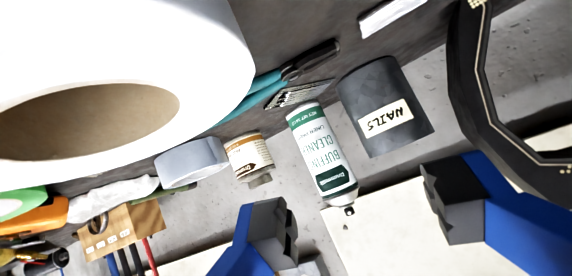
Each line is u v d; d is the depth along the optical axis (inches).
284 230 3.32
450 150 20.38
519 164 10.97
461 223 2.63
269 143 27.72
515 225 2.25
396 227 20.95
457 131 20.12
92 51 3.08
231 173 30.19
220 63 4.48
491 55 18.97
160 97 6.23
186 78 4.54
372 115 15.47
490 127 11.34
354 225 22.47
